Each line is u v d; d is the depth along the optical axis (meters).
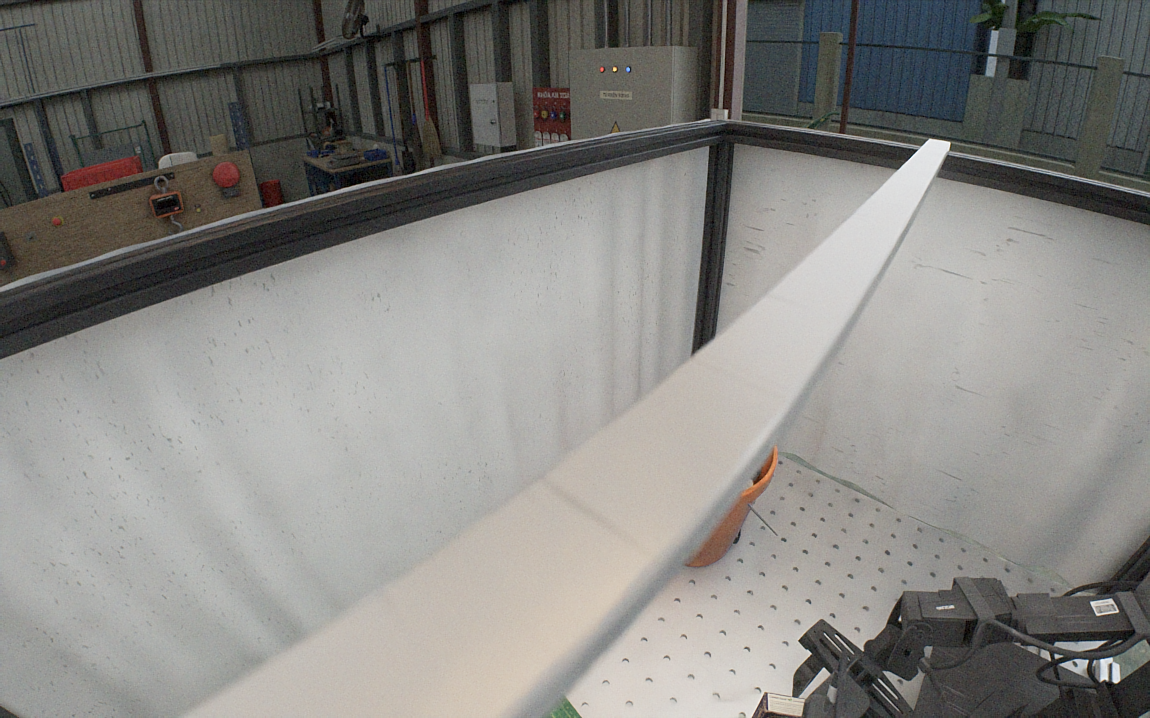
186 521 0.385
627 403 0.993
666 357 1.081
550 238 0.693
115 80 4.515
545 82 3.012
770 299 0.180
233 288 0.383
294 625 0.497
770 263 0.979
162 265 0.294
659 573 0.083
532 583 0.078
